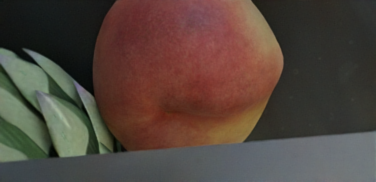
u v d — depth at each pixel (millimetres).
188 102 231
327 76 306
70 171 67
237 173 62
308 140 70
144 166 66
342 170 61
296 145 69
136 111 237
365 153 65
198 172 63
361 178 59
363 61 302
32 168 69
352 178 59
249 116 248
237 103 233
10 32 301
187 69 226
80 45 303
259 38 241
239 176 61
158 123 240
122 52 233
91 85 312
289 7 292
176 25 227
